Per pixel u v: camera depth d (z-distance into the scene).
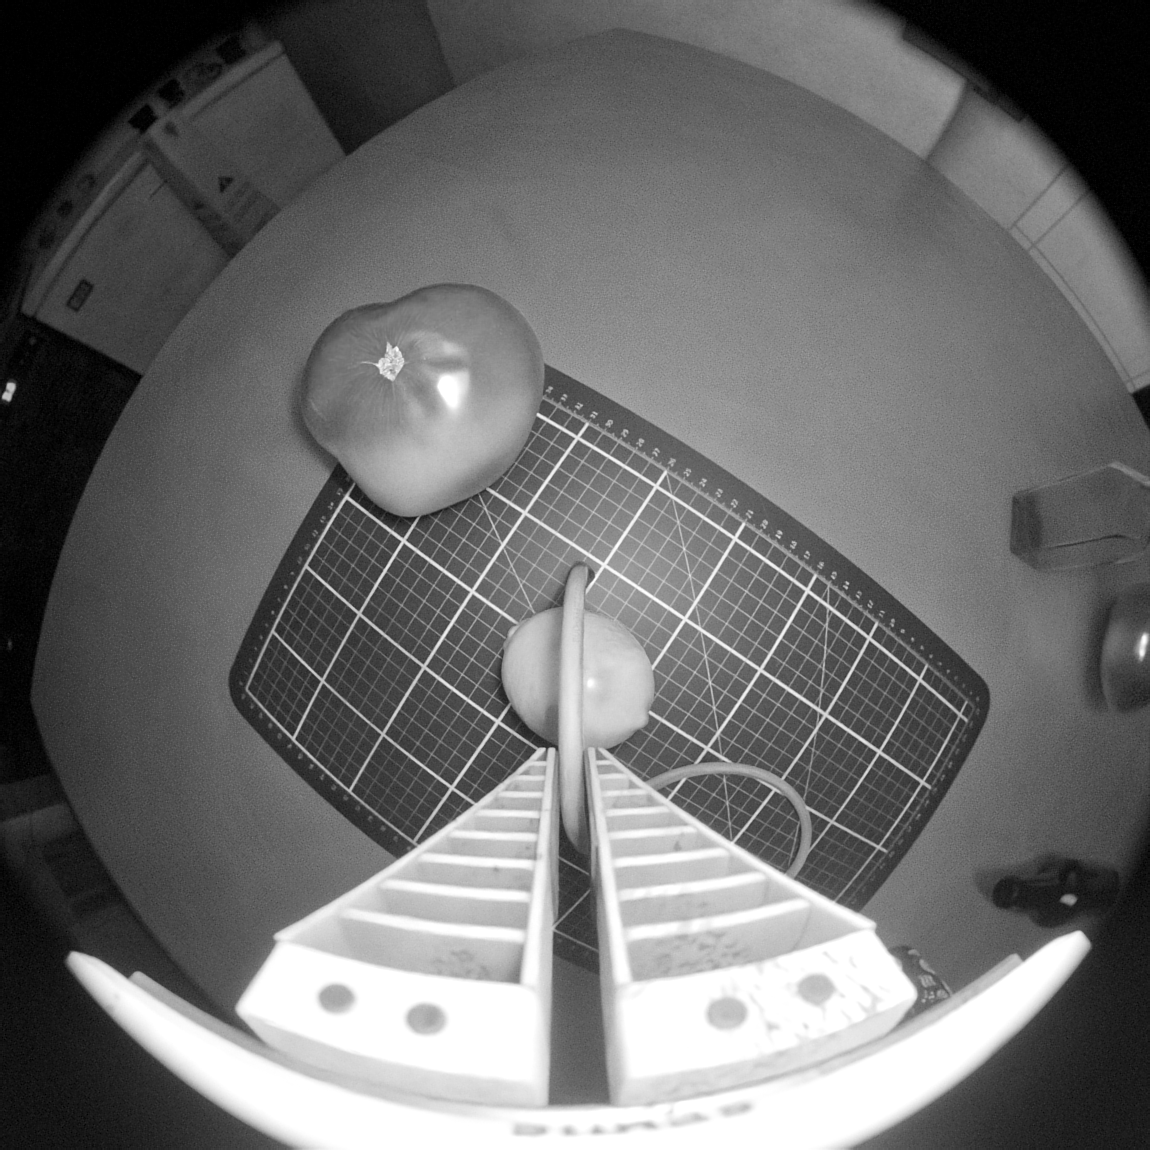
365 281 0.258
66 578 0.270
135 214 0.542
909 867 0.194
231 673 0.237
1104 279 0.172
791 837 0.203
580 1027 0.200
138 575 0.256
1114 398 0.199
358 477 0.172
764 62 0.273
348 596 0.234
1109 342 0.224
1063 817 0.176
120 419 0.277
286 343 0.259
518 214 0.254
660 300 0.239
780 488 0.224
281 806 0.230
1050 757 0.187
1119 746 0.171
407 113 0.875
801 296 0.233
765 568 0.218
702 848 0.064
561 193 0.253
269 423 0.253
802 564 0.217
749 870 0.053
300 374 0.255
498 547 0.230
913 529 0.215
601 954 0.052
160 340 0.956
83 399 0.790
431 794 0.221
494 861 0.058
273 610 0.238
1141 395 0.660
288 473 0.248
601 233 0.247
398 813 0.221
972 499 0.213
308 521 0.240
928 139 0.225
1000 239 0.225
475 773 0.220
